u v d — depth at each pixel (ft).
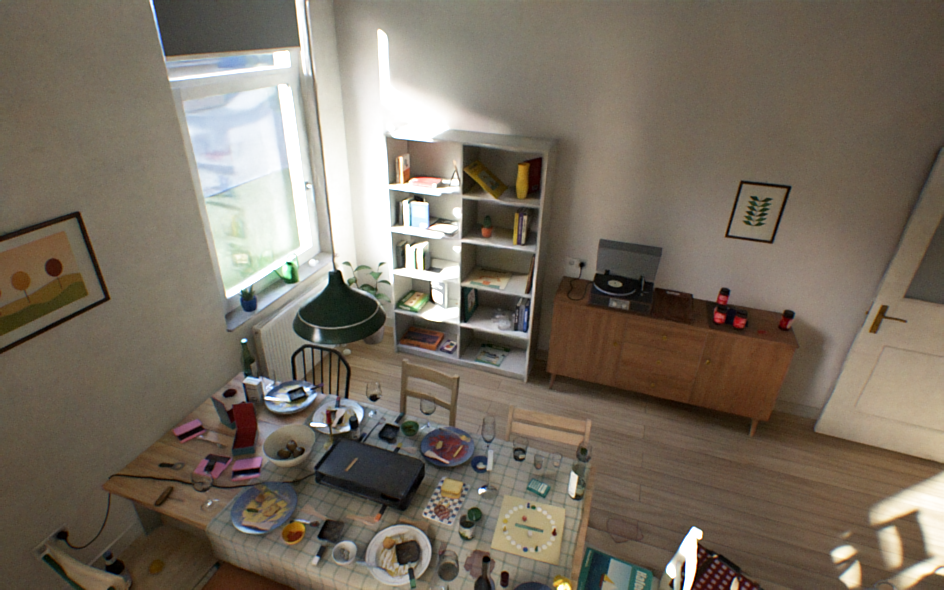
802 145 10.448
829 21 9.449
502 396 13.383
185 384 10.064
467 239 12.610
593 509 10.387
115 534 9.151
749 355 11.285
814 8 9.438
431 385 13.700
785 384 12.814
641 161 11.599
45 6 6.690
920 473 11.456
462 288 13.367
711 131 10.874
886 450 12.049
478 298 14.604
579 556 6.814
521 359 14.398
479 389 13.608
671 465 11.467
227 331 10.870
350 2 12.160
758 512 10.429
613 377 12.684
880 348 11.146
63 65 7.014
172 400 9.829
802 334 12.130
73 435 8.087
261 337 11.444
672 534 9.931
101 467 8.651
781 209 11.047
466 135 12.045
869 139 10.038
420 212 12.955
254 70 10.876
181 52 8.799
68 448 8.047
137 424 9.177
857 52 9.514
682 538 9.860
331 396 9.443
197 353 10.214
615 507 10.443
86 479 8.431
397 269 13.788
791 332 11.265
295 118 12.294
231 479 7.767
